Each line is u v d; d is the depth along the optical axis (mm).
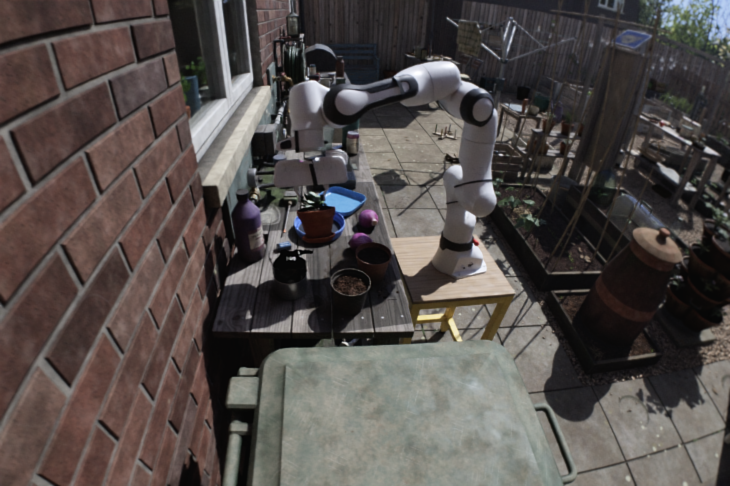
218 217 1068
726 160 2583
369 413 573
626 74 2110
